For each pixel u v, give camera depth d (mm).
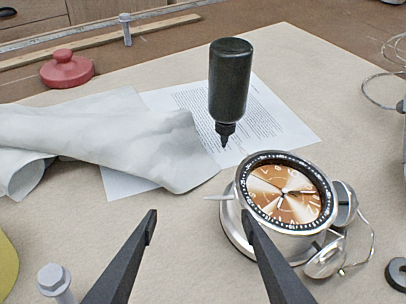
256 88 570
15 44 685
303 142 468
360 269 327
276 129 488
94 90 557
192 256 336
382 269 327
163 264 329
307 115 516
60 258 331
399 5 915
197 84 577
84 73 564
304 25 779
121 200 387
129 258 132
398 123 505
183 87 569
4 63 610
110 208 378
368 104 541
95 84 571
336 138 476
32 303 296
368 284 315
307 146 462
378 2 926
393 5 913
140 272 322
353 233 359
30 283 310
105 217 369
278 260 131
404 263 320
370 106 537
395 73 615
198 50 672
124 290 120
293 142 468
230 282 317
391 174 425
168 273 322
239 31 746
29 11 1625
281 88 572
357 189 405
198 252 339
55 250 338
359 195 398
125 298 122
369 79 600
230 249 343
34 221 363
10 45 682
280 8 858
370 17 834
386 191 404
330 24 788
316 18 813
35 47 676
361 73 615
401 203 390
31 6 1617
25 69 609
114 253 337
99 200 386
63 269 260
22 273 317
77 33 726
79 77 557
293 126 494
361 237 355
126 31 662
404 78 610
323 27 773
